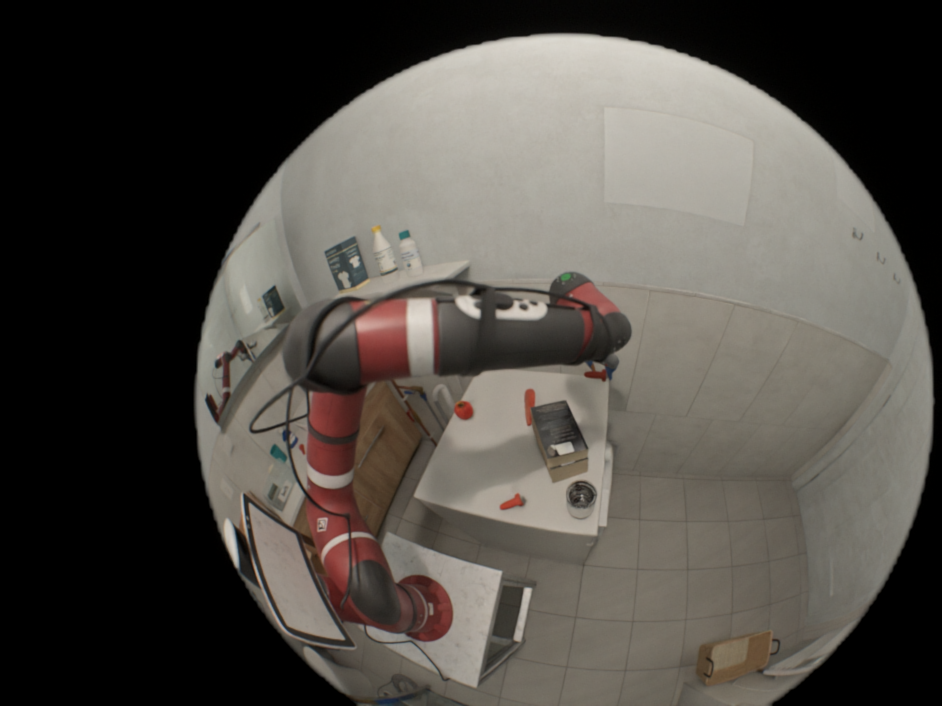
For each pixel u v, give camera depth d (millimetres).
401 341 206
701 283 681
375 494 1220
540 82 281
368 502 1155
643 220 580
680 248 617
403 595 357
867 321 509
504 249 706
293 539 220
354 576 253
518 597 1088
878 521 454
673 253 633
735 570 1079
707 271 647
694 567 1140
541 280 768
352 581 246
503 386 960
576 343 321
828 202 300
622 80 252
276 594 81
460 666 375
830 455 1036
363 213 587
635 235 618
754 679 378
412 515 1386
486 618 486
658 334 847
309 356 150
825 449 1102
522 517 620
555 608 1048
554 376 990
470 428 825
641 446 1378
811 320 638
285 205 407
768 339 751
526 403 854
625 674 756
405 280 674
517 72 242
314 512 299
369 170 454
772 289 619
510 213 615
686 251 619
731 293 676
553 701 648
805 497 1213
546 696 673
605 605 1050
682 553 1209
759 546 1146
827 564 758
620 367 989
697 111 282
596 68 223
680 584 1085
